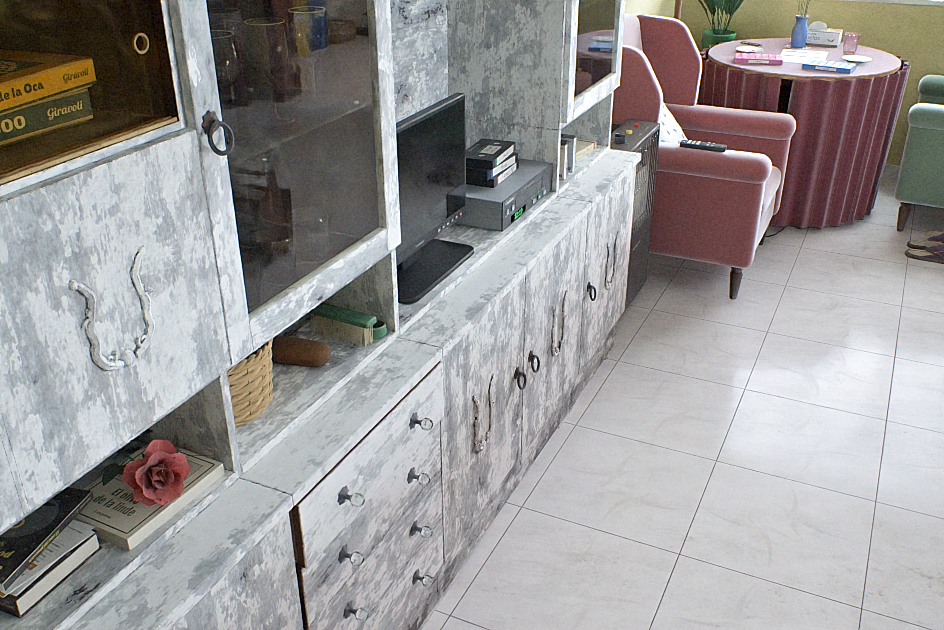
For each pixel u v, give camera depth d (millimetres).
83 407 1138
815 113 4055
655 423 2931
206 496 1434
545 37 2485
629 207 3086
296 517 1503
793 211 4313
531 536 2459
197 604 1306
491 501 2449
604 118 3024
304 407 1657
